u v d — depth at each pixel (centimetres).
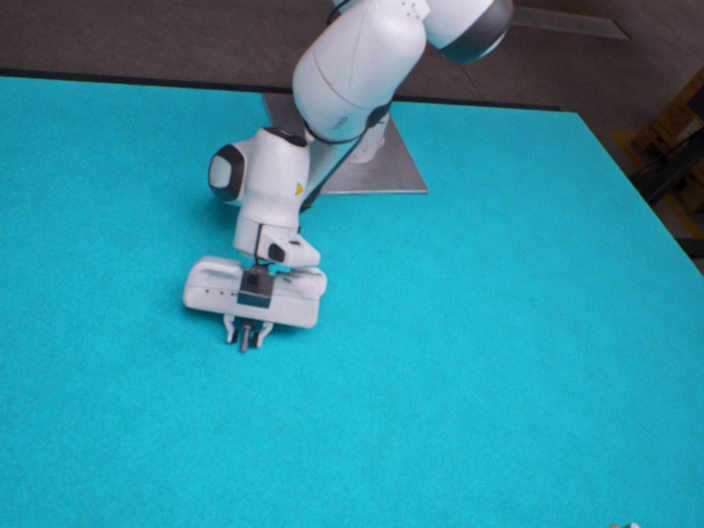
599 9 458.6
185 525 69.8
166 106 114.8
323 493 77.4
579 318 114.1
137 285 88.0
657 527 90.2
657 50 442.4
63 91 108.5
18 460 68.6
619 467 94.9
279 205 79.2
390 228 113.1
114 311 84.2
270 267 98.0
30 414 72.1
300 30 299.0
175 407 78.3
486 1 65.5
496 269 115.4
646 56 427.6
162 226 96.3
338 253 104.8
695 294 130.9
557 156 149.2
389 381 91.4
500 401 95.7
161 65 246.5
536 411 96.7
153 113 112.4
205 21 277.2
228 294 83.1
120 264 89.4
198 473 74.0
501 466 88.3
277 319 84.8
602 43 416.5
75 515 66.9
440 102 148.3
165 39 258.7
